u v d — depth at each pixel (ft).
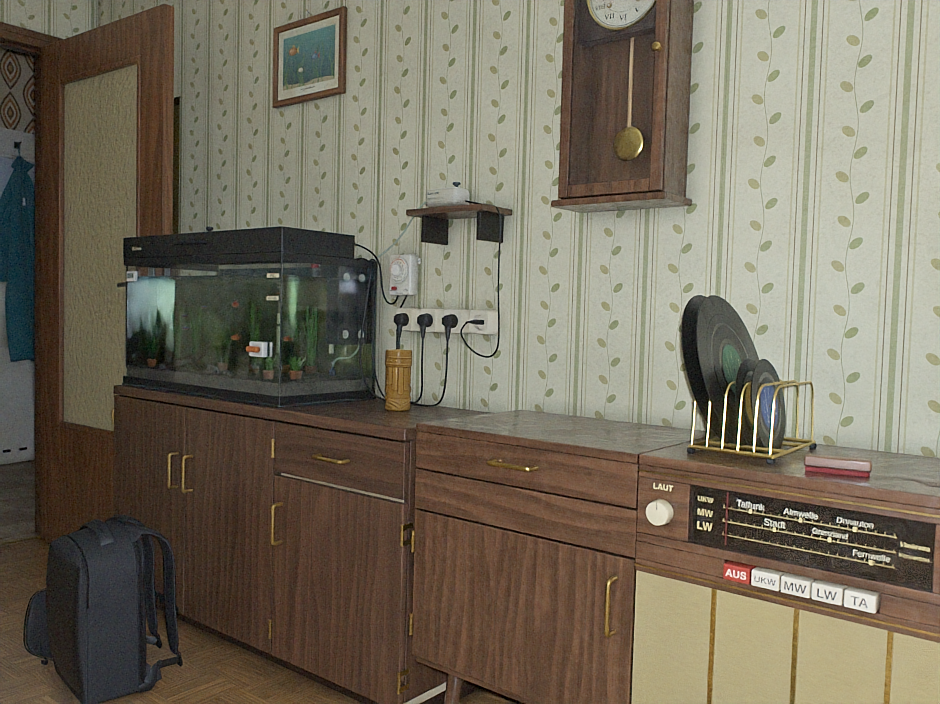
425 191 7.577
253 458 7.163
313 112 8.533
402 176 7.756
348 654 6.446
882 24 5.139
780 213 5.558
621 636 4.847
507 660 5.381
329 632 6.582
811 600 4.159
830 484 4.083
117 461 8.644
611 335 6.391
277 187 8.931
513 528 5.327
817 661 4.166
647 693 4.770
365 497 6.287
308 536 6.720
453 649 5.673
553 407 6.744
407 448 6.041
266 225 9.066
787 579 4.187
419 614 5.868
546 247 6.753
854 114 5.253
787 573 4.254
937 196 4.970
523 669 5.301
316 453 6.635
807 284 5.458
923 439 5.045
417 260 7.631
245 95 9.253
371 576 6.264
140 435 8.341
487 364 7.165
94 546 6.601
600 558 4.925
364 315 7.701
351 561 6.401
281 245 6.964
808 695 4.197
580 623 5.023
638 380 6.253
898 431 5.132
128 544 6.708
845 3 5.272
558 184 6.667
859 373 5.267
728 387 4.739
